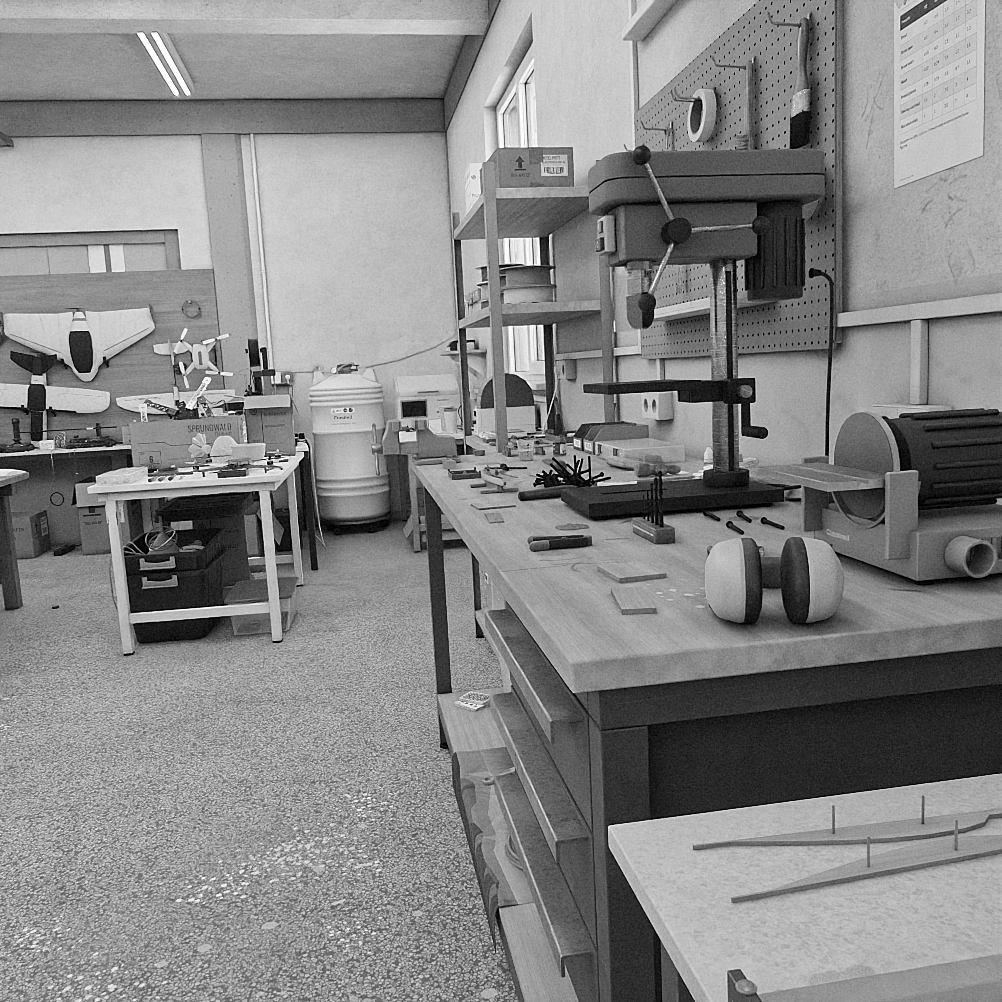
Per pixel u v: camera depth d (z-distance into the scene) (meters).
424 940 1.875
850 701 0.919
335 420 6.551
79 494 6.367
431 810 2.429
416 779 2.619
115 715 3.258
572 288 3.548
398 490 7.262
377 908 1.996
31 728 3.175
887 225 1.497
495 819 1.993
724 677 0.841
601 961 0.894
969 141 1.289
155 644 4.128
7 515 4.889
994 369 1.275
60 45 5.448
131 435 4.452
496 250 2.907
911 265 1.442
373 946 1.864
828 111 1.607
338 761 2.770
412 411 6.532
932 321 1.401
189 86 6.151
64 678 3.708
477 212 3.124
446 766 2.695
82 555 6.446
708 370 2.279
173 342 6.803
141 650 4.045
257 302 6.900
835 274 1.628
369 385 6.602
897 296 1.484
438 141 6.960
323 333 7.009
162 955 1.871
